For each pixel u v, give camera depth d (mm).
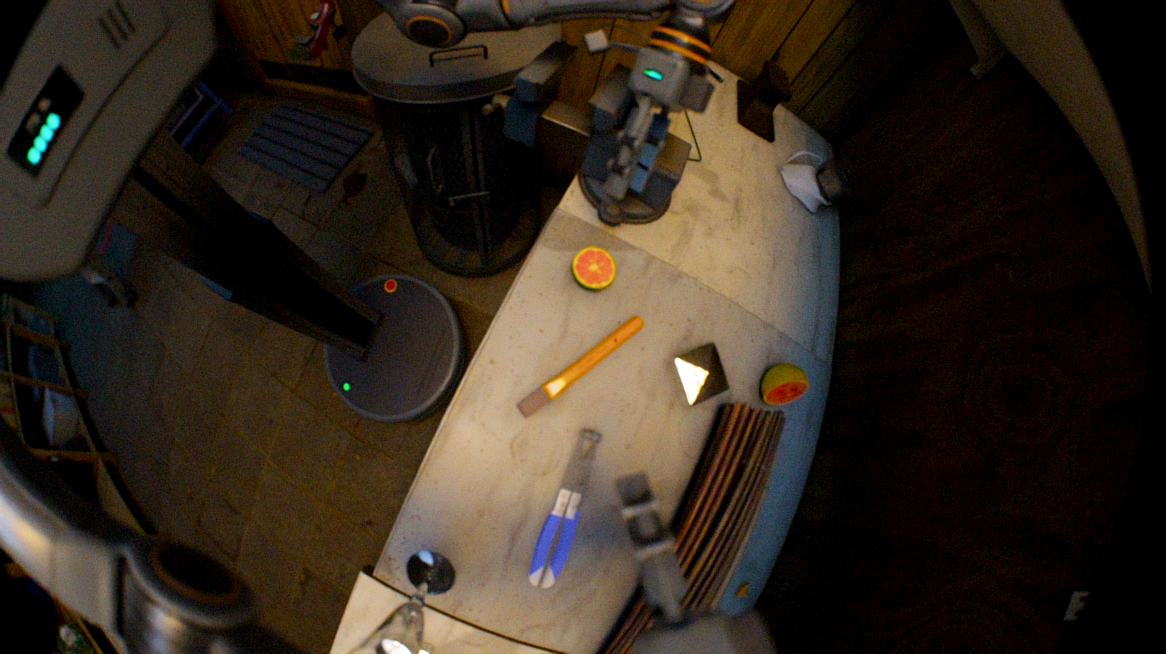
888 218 448
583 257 453
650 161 365
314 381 1242
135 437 926
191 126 1450
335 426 1214
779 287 531
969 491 156
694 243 524
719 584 316
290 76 1372
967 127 223
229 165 1416
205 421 1086
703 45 236
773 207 578
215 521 967
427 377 1073
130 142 89
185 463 999
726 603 384
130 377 1000
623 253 497
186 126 1444
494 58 562
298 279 607
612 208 491
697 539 336
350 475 1175
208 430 1080
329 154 1483
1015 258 152
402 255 1426
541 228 1539
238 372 1183
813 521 388
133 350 1041
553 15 273
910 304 359
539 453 415
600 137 417
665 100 269
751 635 115
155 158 188
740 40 598
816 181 558
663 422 444
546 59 370
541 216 1555
